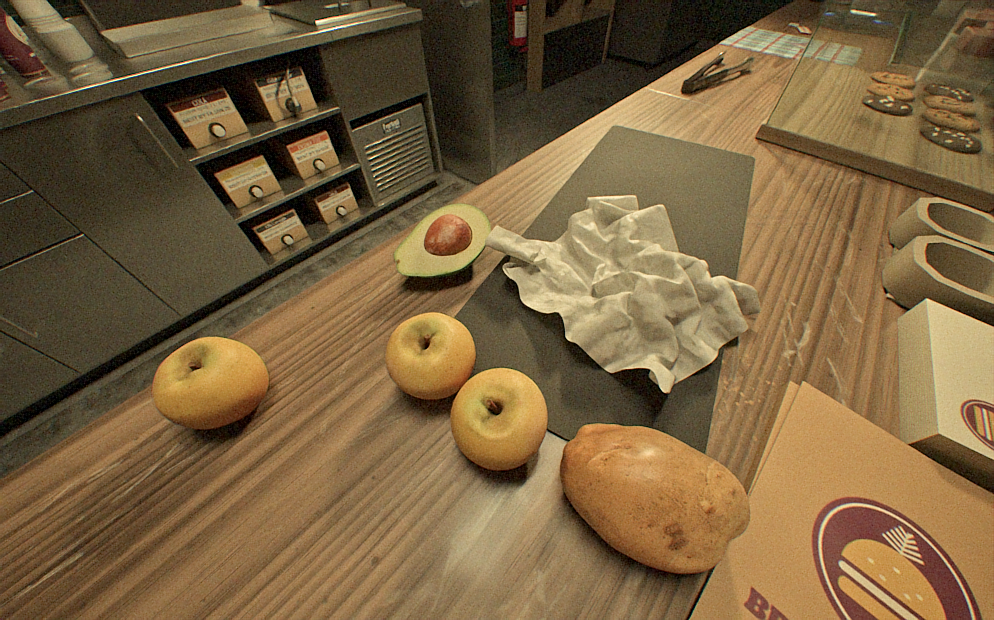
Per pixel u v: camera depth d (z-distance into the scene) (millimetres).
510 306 370
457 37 1614
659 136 630
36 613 208
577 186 521
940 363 290
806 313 368
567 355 331
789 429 272
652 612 213
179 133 1296
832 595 205
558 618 212
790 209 492
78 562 226
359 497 256
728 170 553
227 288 1457
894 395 306
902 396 302
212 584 221
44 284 1026
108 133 979
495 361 326
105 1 1089
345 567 228
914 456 257
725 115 705
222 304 1549
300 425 291
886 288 385
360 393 310
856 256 428
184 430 287
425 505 252
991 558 214
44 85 916
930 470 251
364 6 1452
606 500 200
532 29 2886
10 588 216
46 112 865
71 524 241
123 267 1167
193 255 1301
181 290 1327
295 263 1724
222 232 1339
